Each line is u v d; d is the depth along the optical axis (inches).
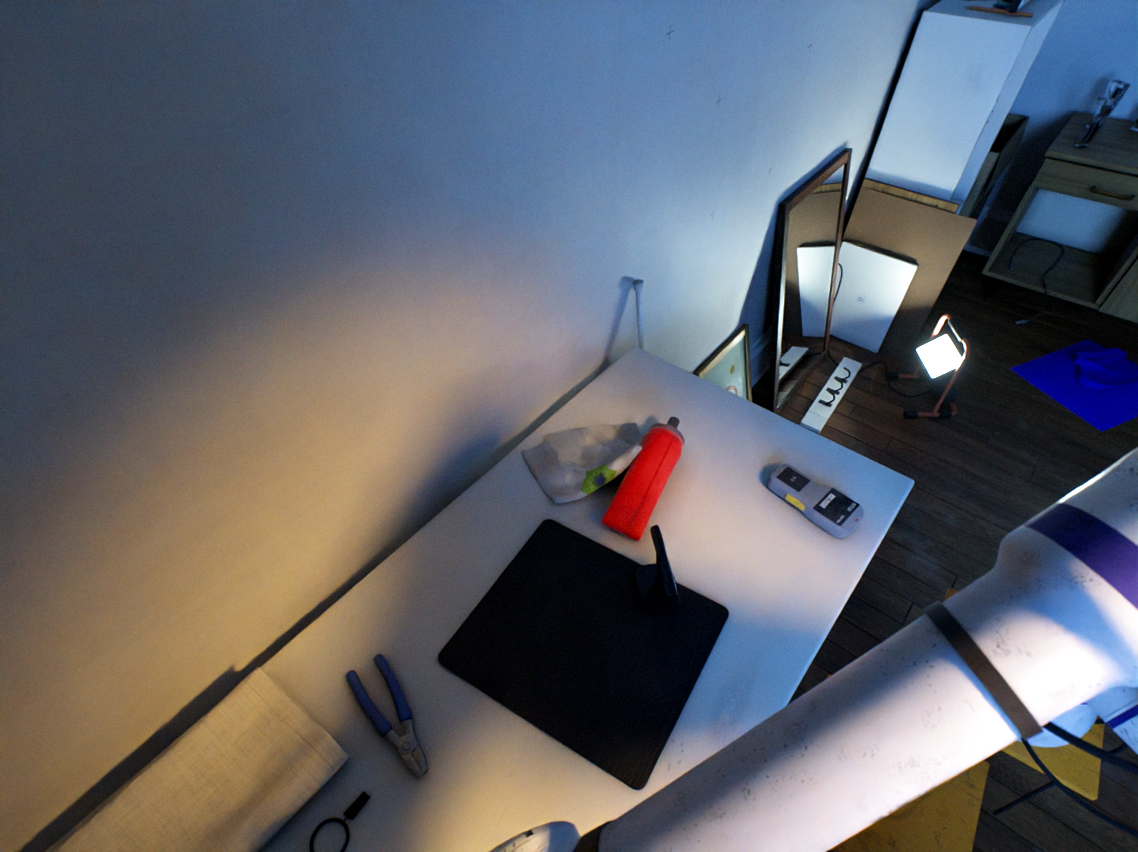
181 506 28.83
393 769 32.28
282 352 29.22
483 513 42.96
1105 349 98.05
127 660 30.49
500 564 40.29
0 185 19.09
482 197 34.60
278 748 32.53
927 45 76.44
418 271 33.46
